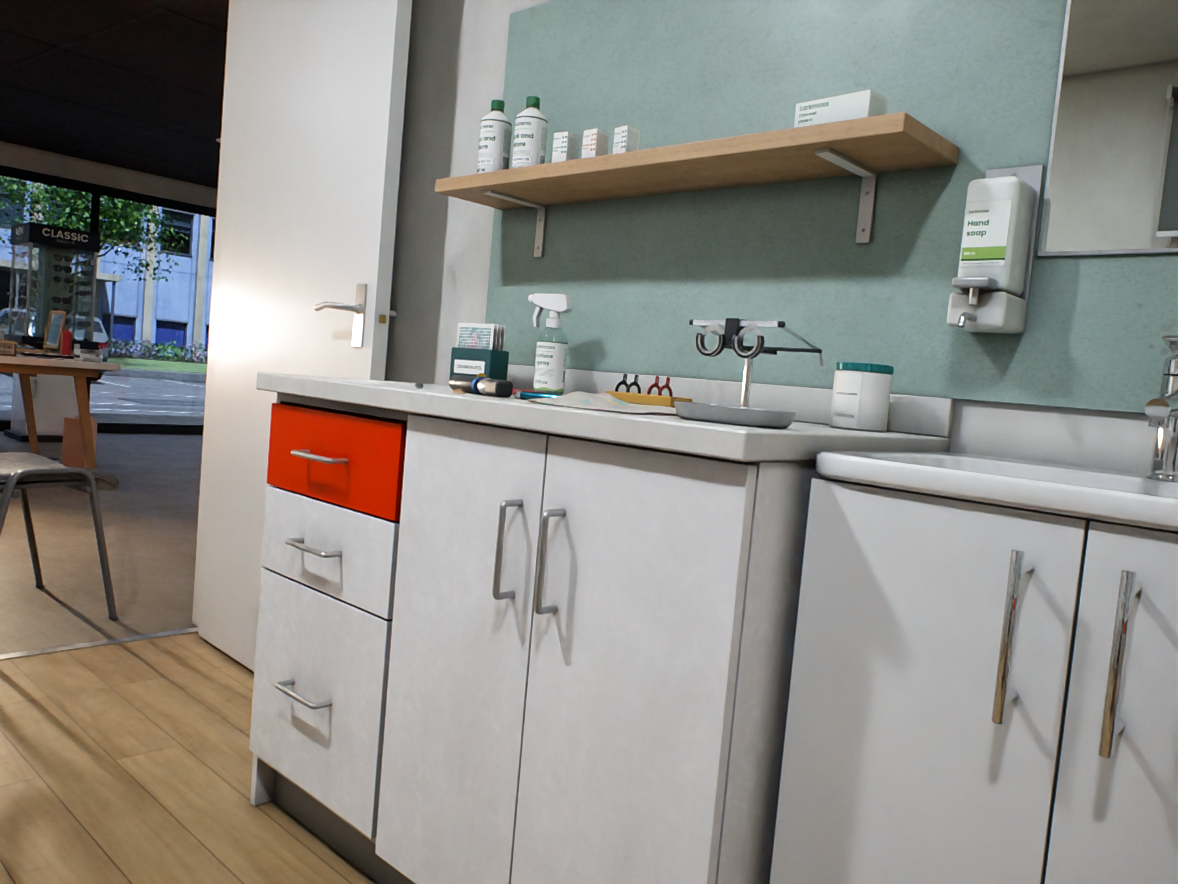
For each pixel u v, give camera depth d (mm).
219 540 2687
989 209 1248
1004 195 1234
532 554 1216
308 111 2338
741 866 1062
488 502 1280
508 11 2083
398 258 2369
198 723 2155
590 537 1144
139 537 4141
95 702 2225
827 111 1372
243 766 1953
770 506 1021
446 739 1338
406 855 1403
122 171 8405
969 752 920
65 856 1557
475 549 1298
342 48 2219
